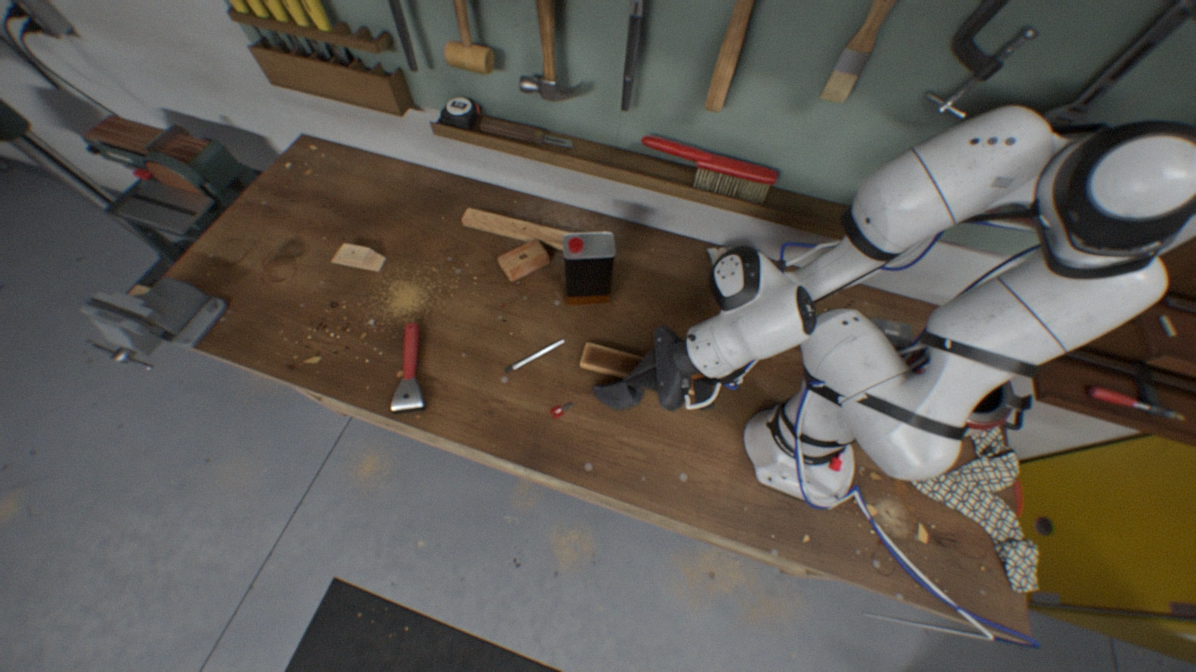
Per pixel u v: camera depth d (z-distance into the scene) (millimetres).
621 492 863
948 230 887
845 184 875
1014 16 581
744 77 763
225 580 1518
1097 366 999
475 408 935
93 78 1433
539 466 882
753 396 964
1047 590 1367
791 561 814
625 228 1179
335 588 1512
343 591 1508
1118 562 1204
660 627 1490
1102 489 1300
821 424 695
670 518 843
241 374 1876
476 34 854
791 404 756
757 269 637
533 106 956
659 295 1082
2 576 1500
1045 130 451
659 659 1447
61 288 2053
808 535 835
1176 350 773
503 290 1077
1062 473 1432
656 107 865
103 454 1704
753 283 627
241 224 1153
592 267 926
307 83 1034
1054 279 461
